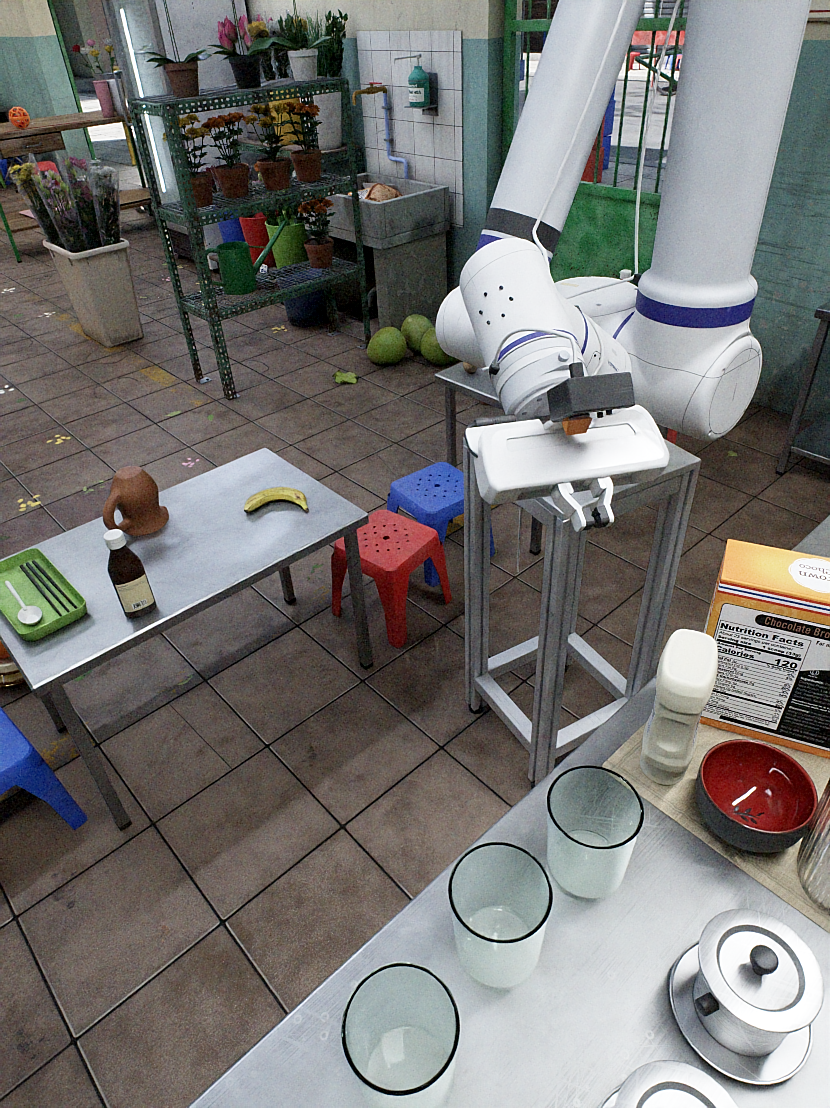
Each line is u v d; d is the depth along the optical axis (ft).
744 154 2.855
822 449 8.288
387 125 12.690
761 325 9.534
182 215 9.514
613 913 1.893
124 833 5.294
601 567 7.432
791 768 2.033
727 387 3.381
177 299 10.693
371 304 13.530
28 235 19.463
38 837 5.300
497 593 7.189
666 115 9.589
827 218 8.430
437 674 6.380
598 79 2.736
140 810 5.439
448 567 7.546
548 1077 1.617
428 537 6.590
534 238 2.817
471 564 5.051
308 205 10.957
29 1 21.417
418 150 12.532
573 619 5.960
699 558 7.475
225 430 10.166
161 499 5.770
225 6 13.802
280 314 13.760
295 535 5.303
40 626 4.638
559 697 4.797
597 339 2.800
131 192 19.537
